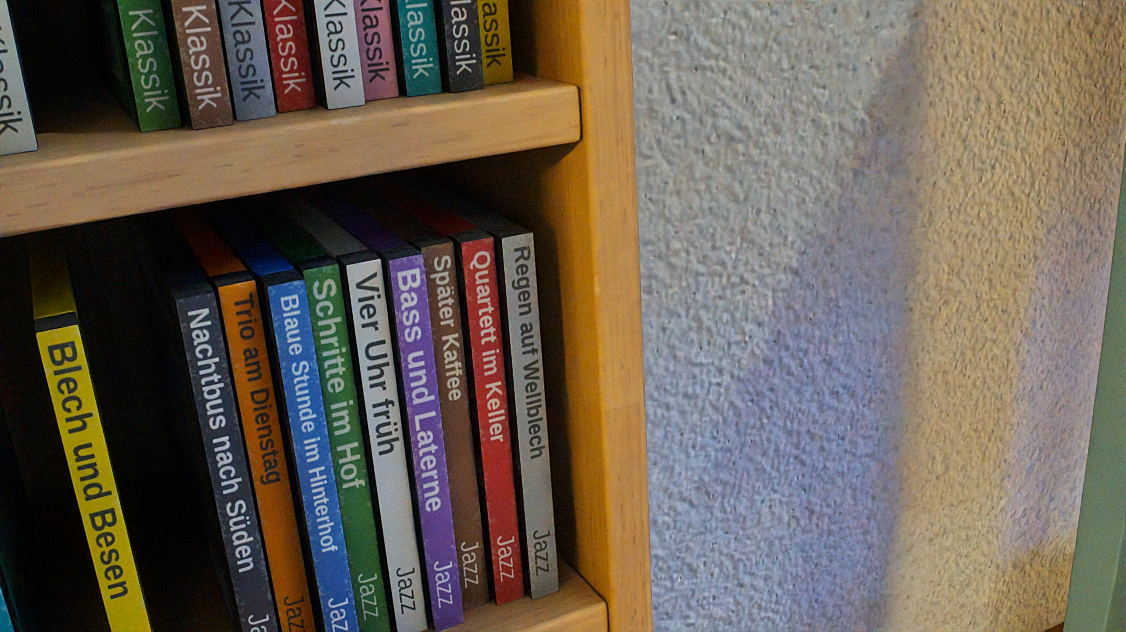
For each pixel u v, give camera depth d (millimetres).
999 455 747
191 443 336
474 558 348
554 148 318
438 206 351
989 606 795
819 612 709
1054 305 727
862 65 593
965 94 634
